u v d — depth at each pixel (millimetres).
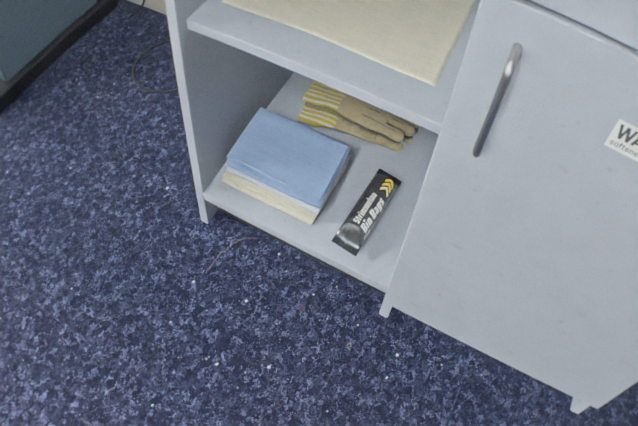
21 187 1105
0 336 917
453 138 597
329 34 725
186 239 1065
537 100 507
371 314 1004
